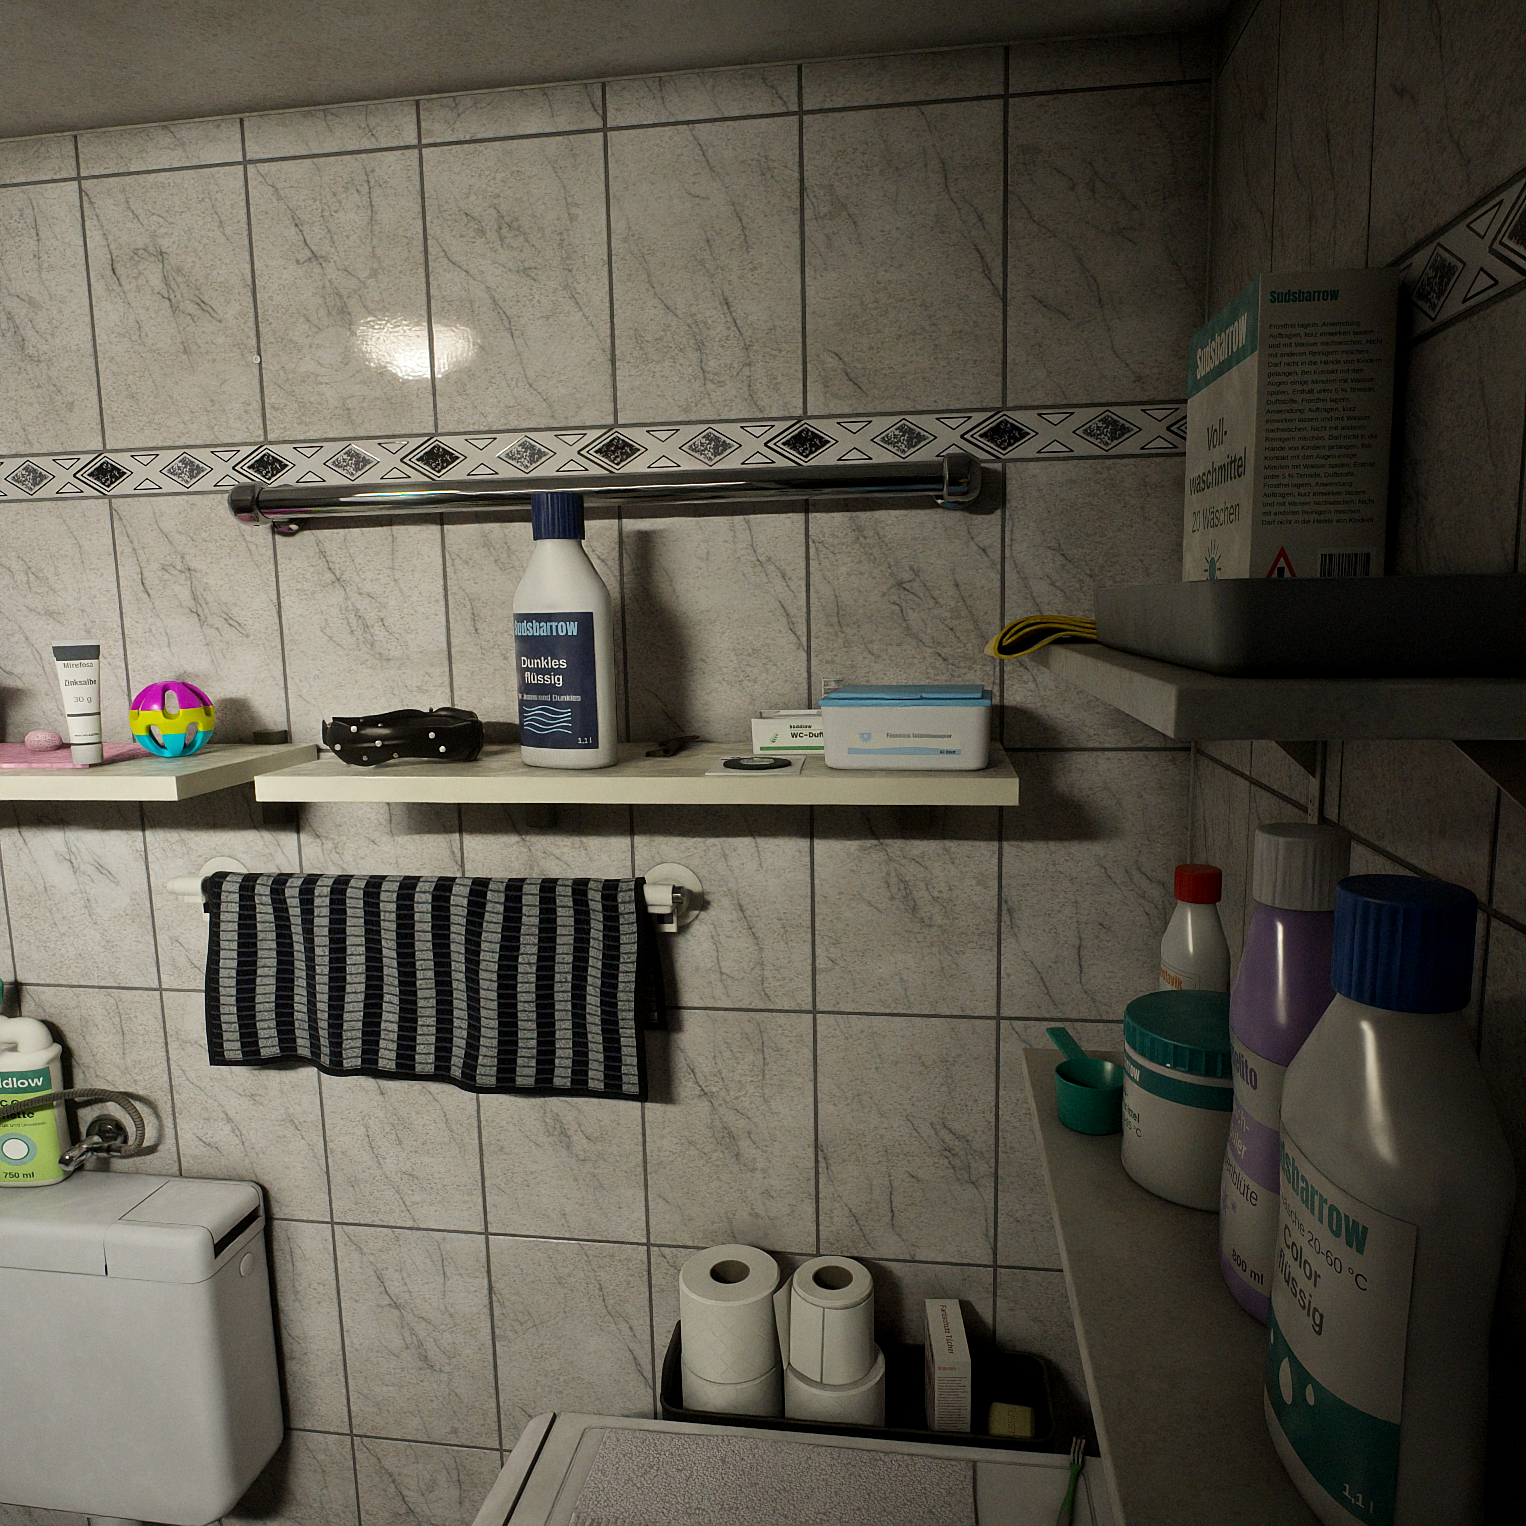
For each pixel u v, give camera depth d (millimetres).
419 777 997
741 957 1247
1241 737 350
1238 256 976
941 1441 1127
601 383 1175
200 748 1183
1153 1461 467
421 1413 1398
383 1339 1390
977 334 1114
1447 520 585
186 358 1237
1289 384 640
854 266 1121
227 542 1262
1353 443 640
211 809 1315
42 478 1284
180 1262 1249
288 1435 1433
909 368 1128
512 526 1212
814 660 1186
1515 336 516
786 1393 1194
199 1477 1293
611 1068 1204
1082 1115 753
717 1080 1273
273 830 1307
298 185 1190
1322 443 642
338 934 1221
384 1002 1235
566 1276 1339
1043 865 1183
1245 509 665
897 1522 967
